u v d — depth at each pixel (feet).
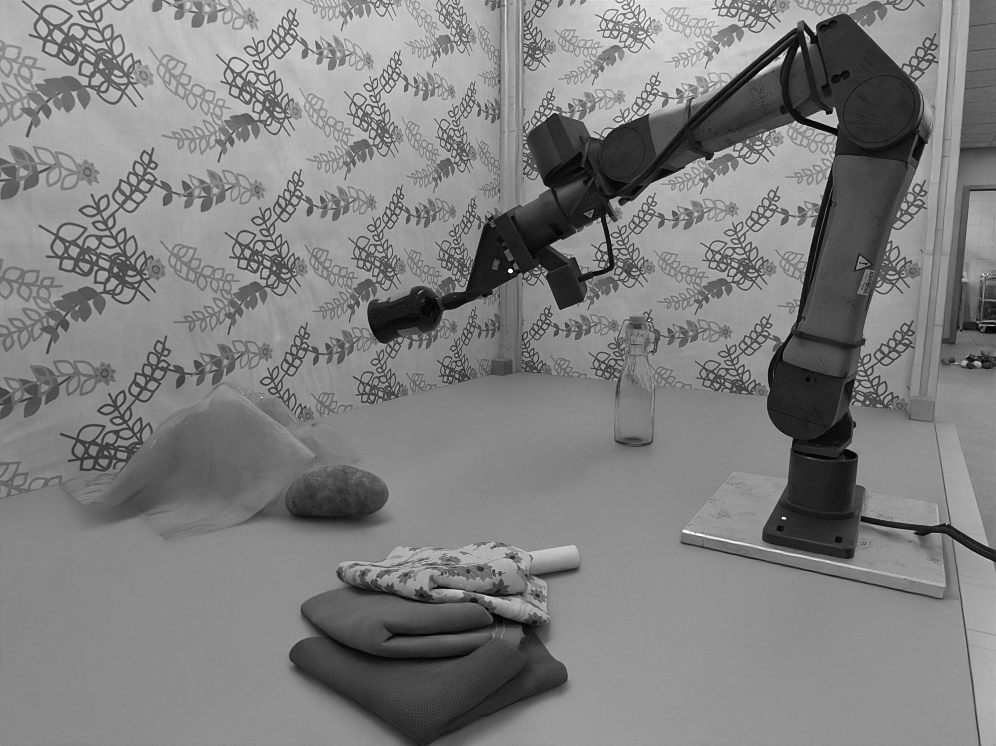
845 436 2.072
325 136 3.462
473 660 1.209
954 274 28.168
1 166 2.220
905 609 1.565
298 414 3.482
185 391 2.912
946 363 22.220
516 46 4.720
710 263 4.291
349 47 3.541
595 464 2.765
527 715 1.206
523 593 1.573
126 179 2.600
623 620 1.538
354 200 3.686
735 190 4.140
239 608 1.583
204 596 1.638
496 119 4.816
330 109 3.472
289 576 1.753
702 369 4.418
